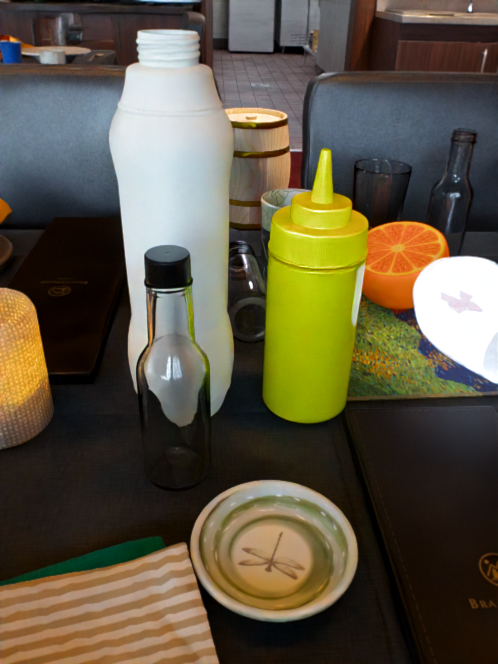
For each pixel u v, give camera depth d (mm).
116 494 395
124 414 468
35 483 402
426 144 919
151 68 336
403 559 342
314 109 895
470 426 446
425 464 410
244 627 317
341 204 394
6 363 397
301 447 440
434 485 393
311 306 404
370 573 348
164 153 340
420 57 3358
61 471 412
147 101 337
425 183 942
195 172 351
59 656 292
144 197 360
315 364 429
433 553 346
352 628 318
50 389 459
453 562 341
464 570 336
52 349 523
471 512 373
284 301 412
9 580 329
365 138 910
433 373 525
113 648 296
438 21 3256
